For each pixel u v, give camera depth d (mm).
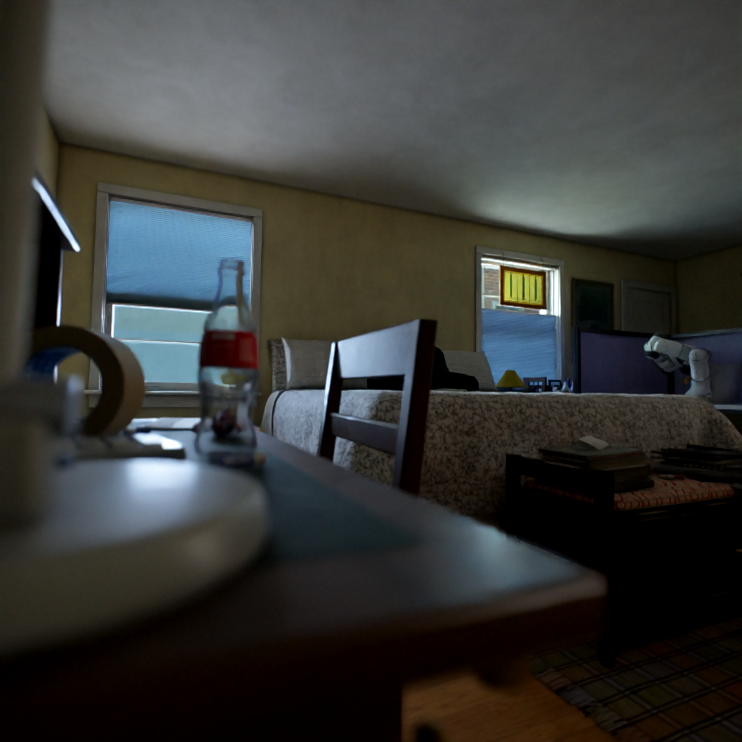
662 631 1580
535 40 2178
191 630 113
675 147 3097
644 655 1432
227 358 395
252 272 3607
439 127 2900
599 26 2091
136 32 2161
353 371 890
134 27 2131
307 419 2432
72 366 3113
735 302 5065
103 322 3198
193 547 130
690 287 5506
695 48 2215
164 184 3391
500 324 4599
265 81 2491
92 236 3193
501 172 3477
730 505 1625
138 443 353
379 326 4040
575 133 2947
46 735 89
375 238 4061
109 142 3127
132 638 109
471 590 139
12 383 127
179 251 3433
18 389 125
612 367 4474
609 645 1361
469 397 1883
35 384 128
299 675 109
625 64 2328
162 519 134
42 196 639
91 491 158
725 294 5158
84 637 107
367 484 297
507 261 4654
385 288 4079
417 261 4221
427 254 4267
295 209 3781
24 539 114
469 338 4415
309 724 127
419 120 2829
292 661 108
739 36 2138
